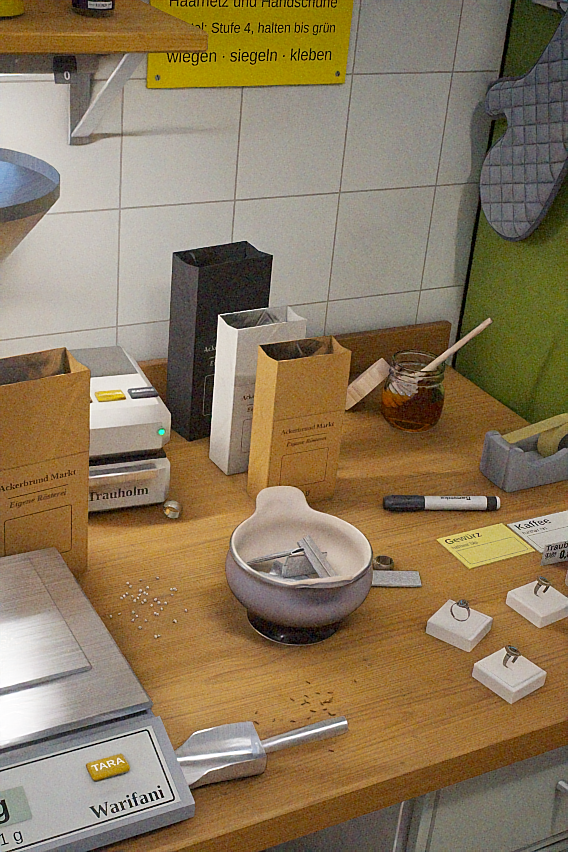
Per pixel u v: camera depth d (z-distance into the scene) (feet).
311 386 4.305
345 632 3.871
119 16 3.970
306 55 4.791
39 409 3.658
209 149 4.790
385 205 5.311
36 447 3.711
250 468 4.514
